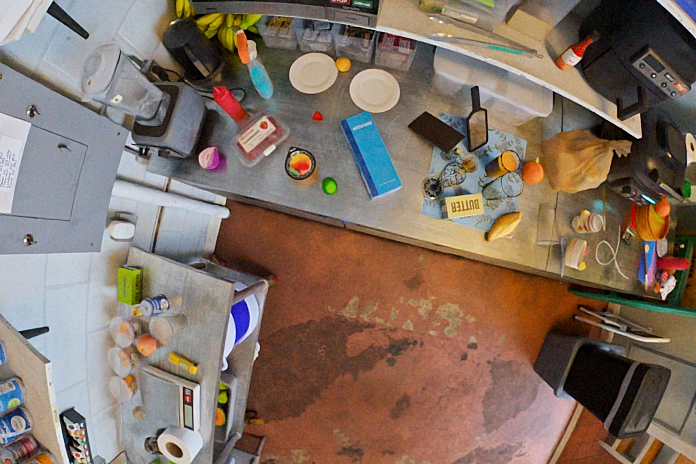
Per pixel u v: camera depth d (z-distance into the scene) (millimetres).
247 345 1468
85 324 748
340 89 948
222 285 912
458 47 622
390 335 1751
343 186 929
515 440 1696
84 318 742
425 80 951
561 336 1571
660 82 412
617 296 1296
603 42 490
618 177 824
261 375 1734
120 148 707
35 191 429
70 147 513
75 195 568
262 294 1484
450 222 923
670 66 357
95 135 591
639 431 787
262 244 1782
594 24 519
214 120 943
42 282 549
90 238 653
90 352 768
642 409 794
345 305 1762
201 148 937
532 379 1727
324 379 1734
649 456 1103
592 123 947
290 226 1789
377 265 1776
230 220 1790
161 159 935
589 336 1741
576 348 1368
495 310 1759
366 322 1756
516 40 625
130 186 844
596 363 1176
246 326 1271
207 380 892
